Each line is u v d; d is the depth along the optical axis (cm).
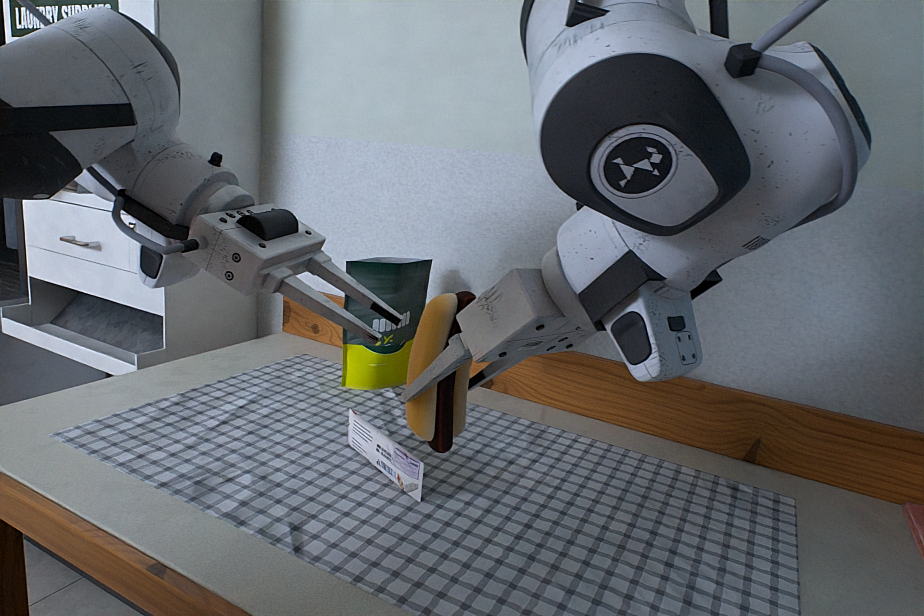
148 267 54.9
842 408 72.7
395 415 80.0
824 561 57.5
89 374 138.0
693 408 79.1
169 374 86.1
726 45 29.1
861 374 71.2
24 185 42.7
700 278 37.3
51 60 42.7
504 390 91.8
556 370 87.3
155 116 49.9
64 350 104.3
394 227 98.4
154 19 87.0
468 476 66.2
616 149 28.3
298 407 79.4
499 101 86.6
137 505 55.1
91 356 100.8
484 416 82.7
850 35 66.5
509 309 40.6
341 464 66.0
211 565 48.3
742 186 30.5
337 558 50.6
